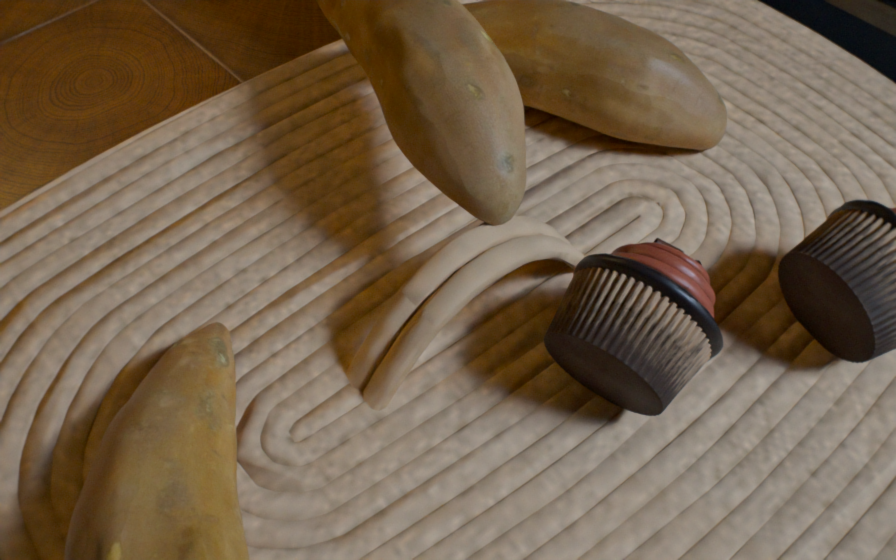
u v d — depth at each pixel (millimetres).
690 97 414
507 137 337
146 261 392
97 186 417
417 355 339
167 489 280
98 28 1128
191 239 400
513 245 344
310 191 419
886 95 472
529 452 344
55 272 387
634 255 332
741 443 349
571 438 348
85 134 1019
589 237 409
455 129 335
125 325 372
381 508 329
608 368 326
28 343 365
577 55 414
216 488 290
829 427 355
